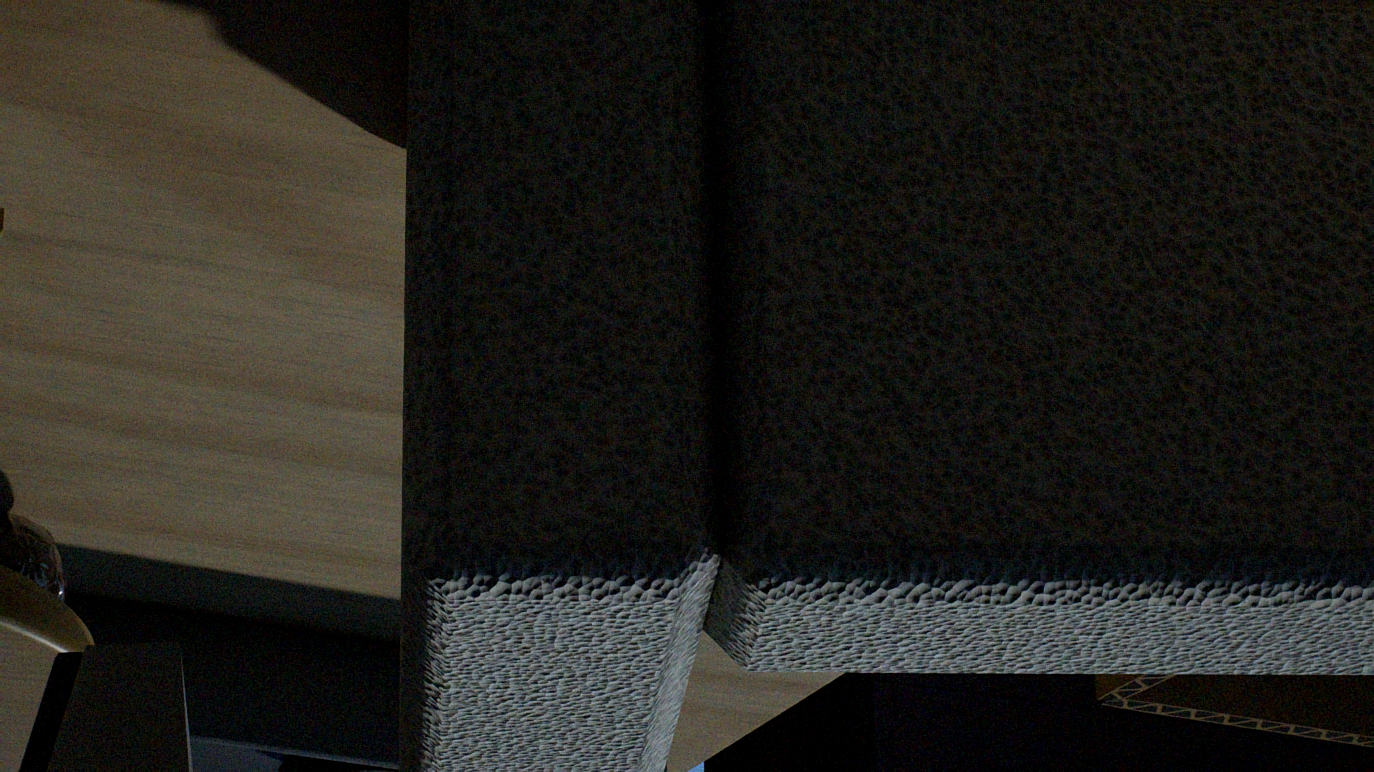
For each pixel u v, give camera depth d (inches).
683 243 12.58
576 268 12.48
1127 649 12.83
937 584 12.28
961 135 12.79
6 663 15.24
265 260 17.83
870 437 12.34
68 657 8.76
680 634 12.75
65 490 20.79
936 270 12.59
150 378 19.23
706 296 12.61
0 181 16.92
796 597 12.26
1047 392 12.46
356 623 23.13
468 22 12.79
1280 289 12.68
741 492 12.33
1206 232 12.73
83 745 8.27
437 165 12.64
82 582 22.30
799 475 12.27
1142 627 12.60
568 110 12.70
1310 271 12.71
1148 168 12.81
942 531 12.24
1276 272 12.70
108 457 20.31
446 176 12.59
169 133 16.48
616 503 12.18
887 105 12.81
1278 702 25.65
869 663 12.92
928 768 113.42
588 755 13.95
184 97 16.15
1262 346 12.59
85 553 21.80
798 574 12.23
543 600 12.20
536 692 13.18
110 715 8.42
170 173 16.88
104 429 19.90
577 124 12.68
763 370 12.41
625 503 12.18
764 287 12.51
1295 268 12.71
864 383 12.41
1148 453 12.41
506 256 12.48
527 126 12.66
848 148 12.74
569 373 12.34
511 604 12.24
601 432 12.27
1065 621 12.52
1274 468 12.42
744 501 12.30
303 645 23.03
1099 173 12.78
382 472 20.60
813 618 12.43
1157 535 12.30
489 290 12.42
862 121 12.78
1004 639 12.70
